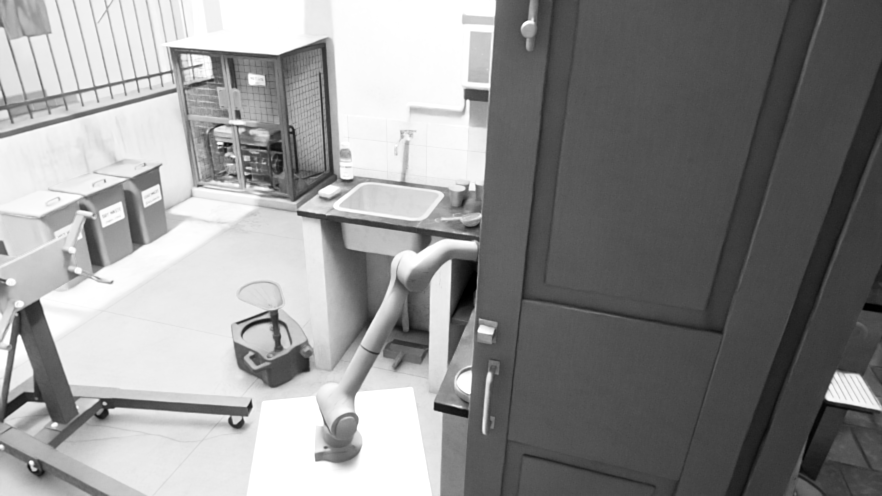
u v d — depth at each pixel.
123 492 1.933
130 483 2.145
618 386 1.027
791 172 0.794
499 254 0.982
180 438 2.354
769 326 0.898
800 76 0.748
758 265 0.862
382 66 2.539
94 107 3.731
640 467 1.091
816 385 0.949
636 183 0.867
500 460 1.188
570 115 0.852
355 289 2.914
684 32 0.763
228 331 3.046
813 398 0.960
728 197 0.837
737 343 0.926
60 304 3.230
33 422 2.408
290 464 1.215
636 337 0.975
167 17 6.443
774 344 0.908
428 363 2.854
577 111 0.846
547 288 0.995
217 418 2.464
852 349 1.923
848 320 0.888
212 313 3.197
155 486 2.136
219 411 2.345
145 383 2.652
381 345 1.186
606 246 0.924
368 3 2.437
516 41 0.825
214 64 4.799
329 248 2.535
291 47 4.164
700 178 0.837
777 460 1.031
